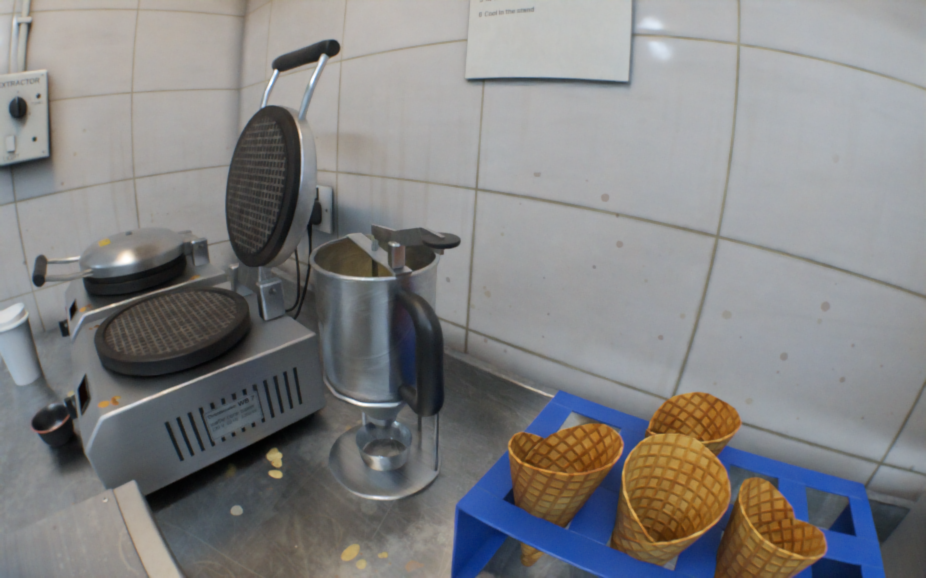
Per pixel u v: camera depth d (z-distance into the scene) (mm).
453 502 384
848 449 294
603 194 421
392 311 315
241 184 486
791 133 286
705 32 307
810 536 162
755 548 154
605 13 355
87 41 489
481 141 493
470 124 496
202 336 381
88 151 576
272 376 414
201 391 340
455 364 565
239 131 882
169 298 460
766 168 311
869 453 276
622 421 350
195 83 746
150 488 294
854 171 254
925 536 156
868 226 256
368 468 413
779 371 340
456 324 592
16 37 349
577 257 457
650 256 406
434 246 241
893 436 256
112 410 261
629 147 390
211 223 893
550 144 442
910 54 182
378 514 358
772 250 325
